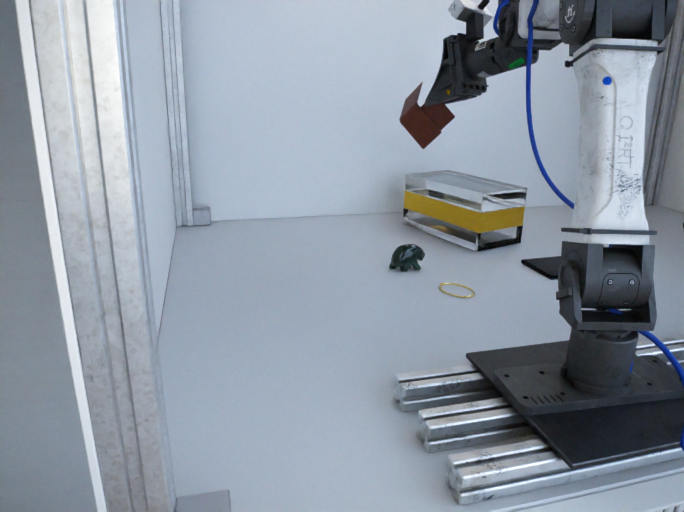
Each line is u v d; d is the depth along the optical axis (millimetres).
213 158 1240
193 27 1142
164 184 967
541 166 685
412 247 965
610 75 486
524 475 440
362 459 486
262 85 1216
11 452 1354
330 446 503
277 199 1309
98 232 291
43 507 1428
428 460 486
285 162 1285
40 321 1274
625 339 498
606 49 484
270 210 1313
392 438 516
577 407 502
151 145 775
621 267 497
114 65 260
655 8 478
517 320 778
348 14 1214
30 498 1409
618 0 478
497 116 1386
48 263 1239
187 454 487
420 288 893
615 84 486
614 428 475
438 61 1301
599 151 495
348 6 1209
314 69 1234
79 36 259
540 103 1406
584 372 514
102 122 266
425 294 868
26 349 1285
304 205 1331
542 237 1202
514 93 1378
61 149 265
